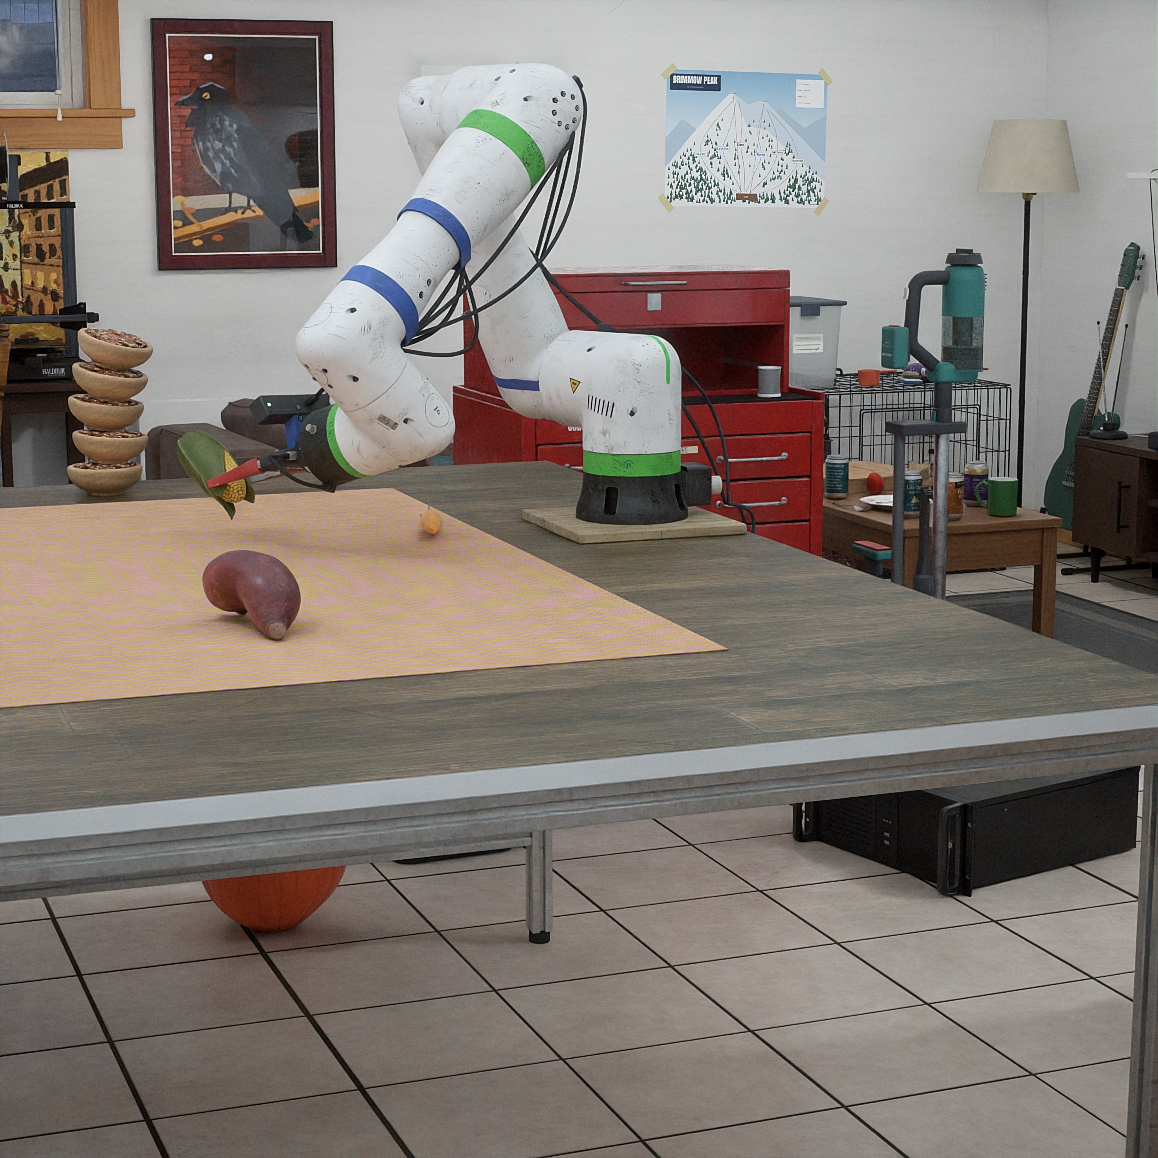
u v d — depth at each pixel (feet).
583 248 24.915
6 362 20.747
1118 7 25.187
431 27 23.896
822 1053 11.312
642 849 14.763
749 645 7.673
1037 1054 11.276
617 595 8.592
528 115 9.273
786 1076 11.023
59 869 5.757
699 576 8.992
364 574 9.035
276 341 23.852
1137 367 25.332
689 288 15.552
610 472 10.025
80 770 6.079
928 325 26.618
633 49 24.746
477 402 15.677
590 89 24.644
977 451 27.136
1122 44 25.167
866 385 24.492
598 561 9.347
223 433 19.779
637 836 15.054
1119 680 7.122
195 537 9.973
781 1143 10.254
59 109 22.477
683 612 8.255
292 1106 10.680
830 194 25.885
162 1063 11.198
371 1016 11.834
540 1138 10.319
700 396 15.716
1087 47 25.812
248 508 10.837
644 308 15.457
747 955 12.756
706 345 16.778
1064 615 22.436
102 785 5.929
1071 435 25.349
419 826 6.087
